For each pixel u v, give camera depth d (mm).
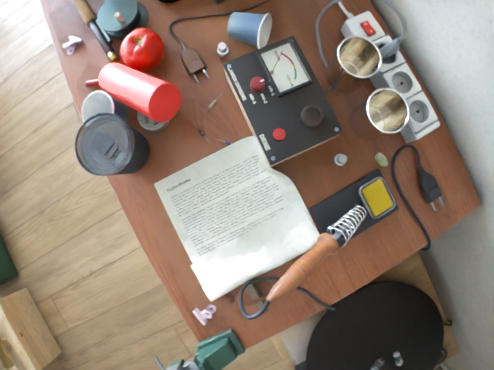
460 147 472
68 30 471
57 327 1184
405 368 659
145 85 356
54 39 471
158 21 472
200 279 452
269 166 433
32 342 1047
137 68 431
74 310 1188
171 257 457
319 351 685
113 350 1182
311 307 455
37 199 1206
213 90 467
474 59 347
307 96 407
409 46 466
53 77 1228
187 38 471
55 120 1220
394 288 697
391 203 445
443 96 452
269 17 438
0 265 1107
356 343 666
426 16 388
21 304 1105
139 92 357
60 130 1218
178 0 471
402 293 693
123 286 1194
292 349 775
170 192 460
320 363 682
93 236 1201
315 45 471
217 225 459
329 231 425
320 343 687
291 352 775
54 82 1227
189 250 457
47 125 1219
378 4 476
